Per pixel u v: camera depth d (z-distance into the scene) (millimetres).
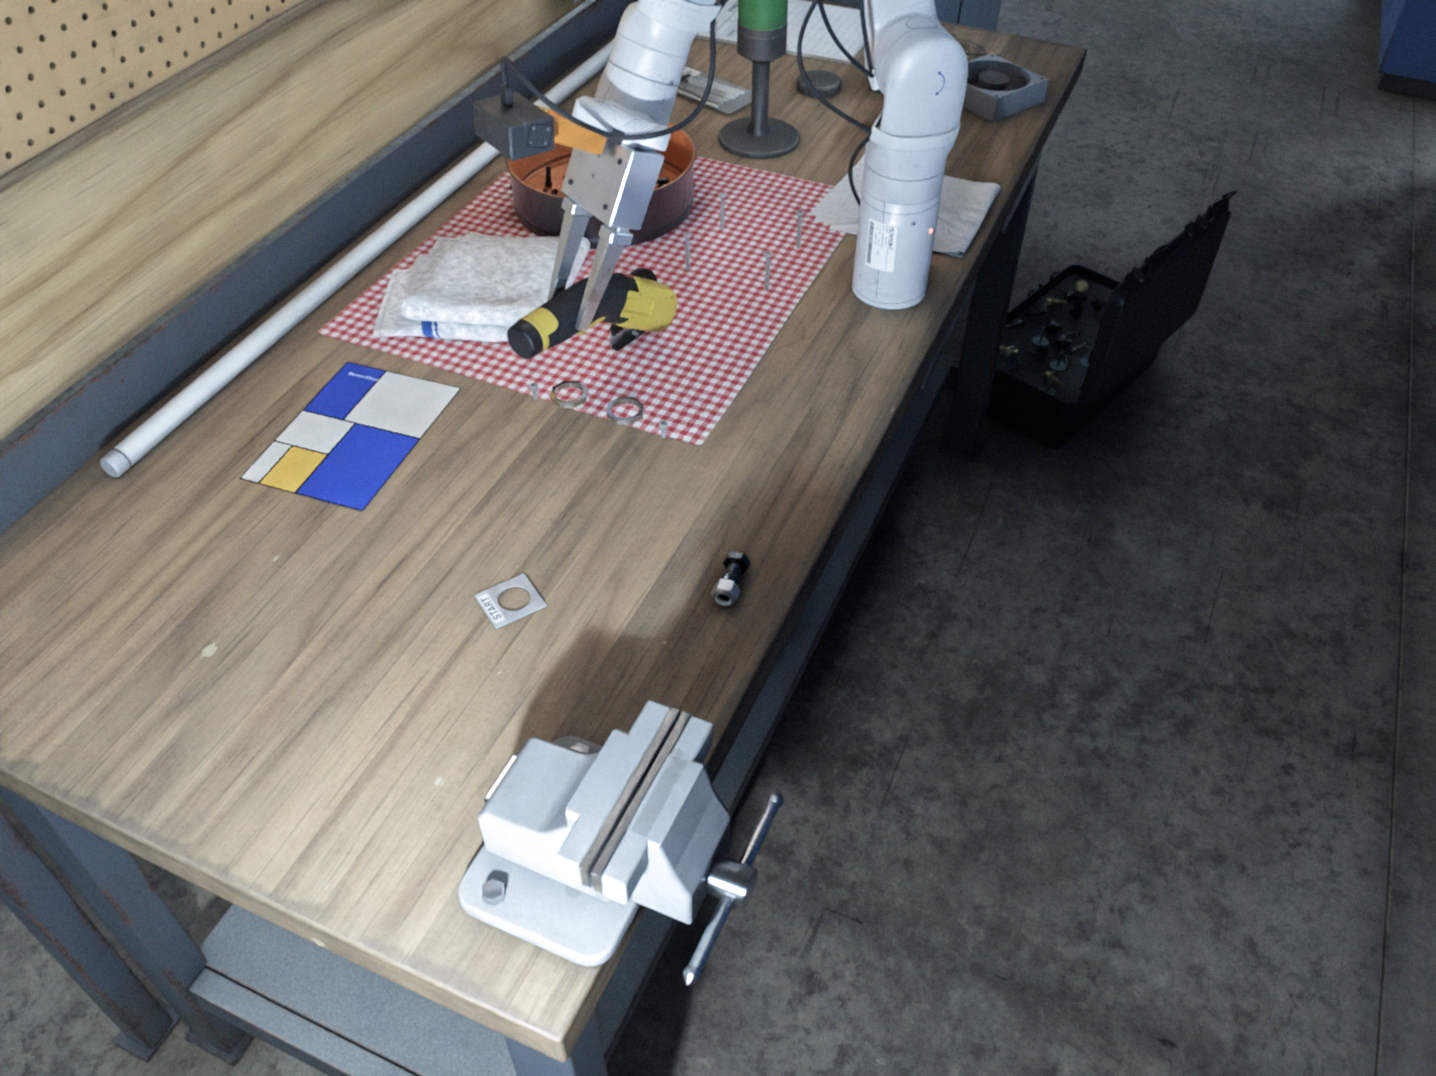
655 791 807
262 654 1047
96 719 995
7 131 1006
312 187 1435
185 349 1310
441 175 1652
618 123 1060
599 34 1956
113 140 1144
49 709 1001
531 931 851
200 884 925
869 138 1287
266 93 1315
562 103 1812
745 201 1602
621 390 1312
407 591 1101
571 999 830
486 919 862
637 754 828
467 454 1237
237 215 1333
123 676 1027
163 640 1057
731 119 1776
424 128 1595
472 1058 1439
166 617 1076
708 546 1145
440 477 1211
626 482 1208
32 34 998
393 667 1038
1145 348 2500
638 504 1185
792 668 1873
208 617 1076
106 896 1304
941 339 1435
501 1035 1460
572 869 771
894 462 2217
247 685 1022
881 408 1294
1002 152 1711
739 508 1182
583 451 1241
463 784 954
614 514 1175
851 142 1728
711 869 839
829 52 1938
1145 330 2433
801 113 1792
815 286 1461
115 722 993
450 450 1241
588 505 1184
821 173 1661
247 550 1137
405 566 1123
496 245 1469
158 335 1266
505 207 1589
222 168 1289
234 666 1037
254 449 1240
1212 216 2443
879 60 1238
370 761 969
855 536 2080
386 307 1411
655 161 1123
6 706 1003
